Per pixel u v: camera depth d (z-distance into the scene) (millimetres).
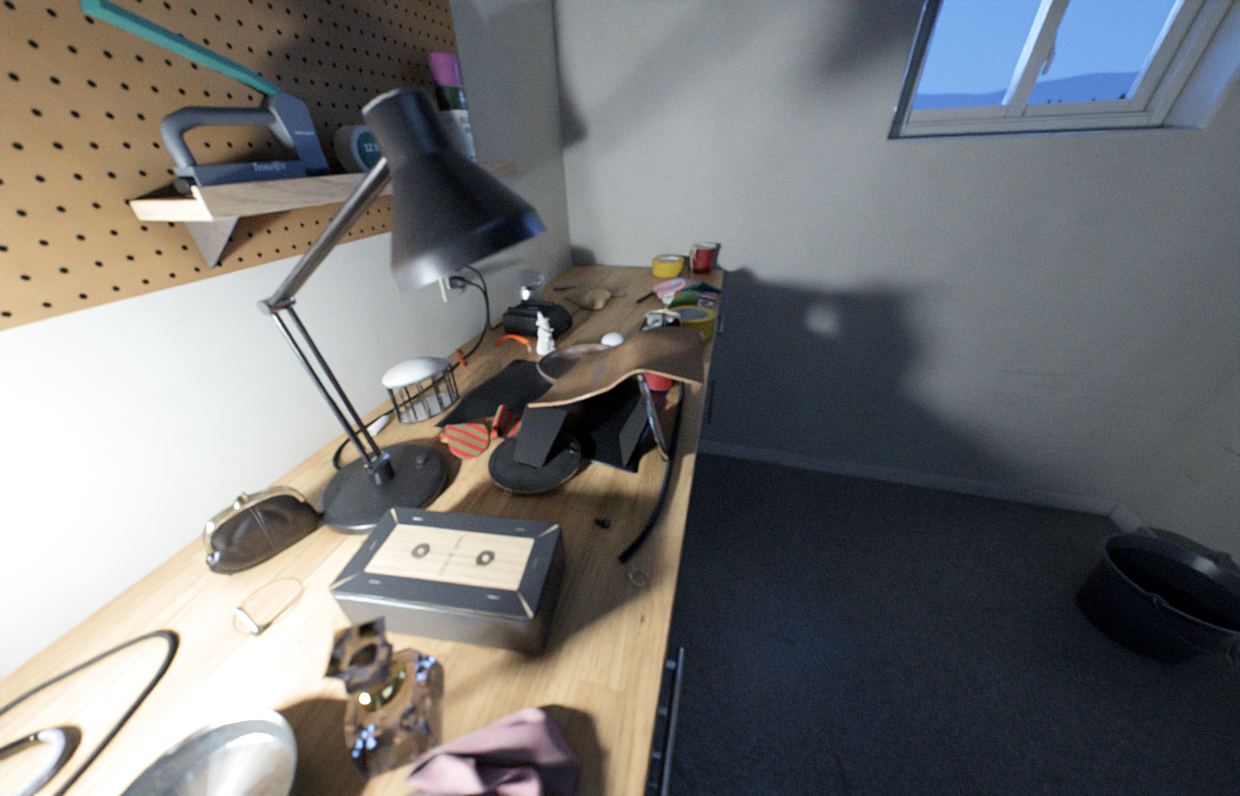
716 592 1361
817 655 1184
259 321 569
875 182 1254
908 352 1481
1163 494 1401
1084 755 974
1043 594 1315
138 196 424
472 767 275
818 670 1150
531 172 1260
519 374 854
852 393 1621
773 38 1153
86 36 378
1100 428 1429
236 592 446
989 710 1056
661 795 364
